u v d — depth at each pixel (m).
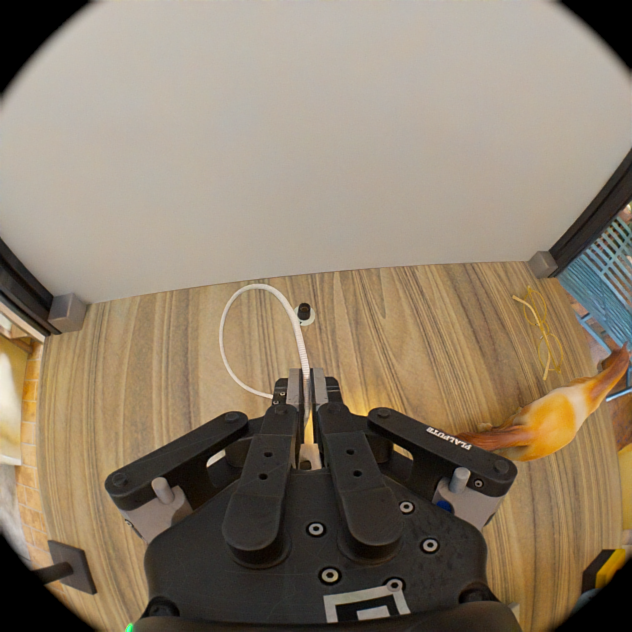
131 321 0.280
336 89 0.148
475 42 0.110
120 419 0.227
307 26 0.103
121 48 0.078
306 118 0.165
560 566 0.168
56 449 0.189
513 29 0.091
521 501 0.225
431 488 0.078
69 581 0.101
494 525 0.212
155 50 0.090
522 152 0.205
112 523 0.170
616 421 1.115
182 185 0.189
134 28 0.070
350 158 0.204
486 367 0.306
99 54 0.073
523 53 0.108
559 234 0.351
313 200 0.238
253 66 0.122
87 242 0.201
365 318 0.319
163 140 0.150
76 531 0.149
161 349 0.270
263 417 0.106
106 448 0.208
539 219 0.309
